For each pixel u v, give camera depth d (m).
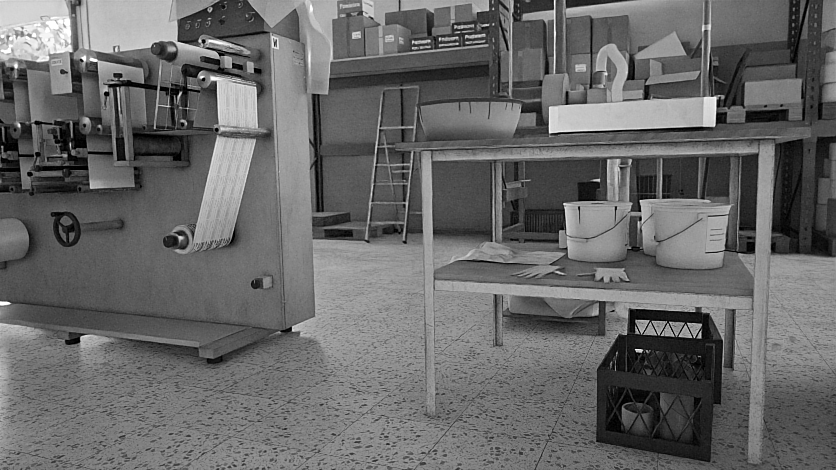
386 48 6.671
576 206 2.091
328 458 1.698
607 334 2.890
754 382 1.597
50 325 2.908
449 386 2.241
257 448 1.769
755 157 6.403
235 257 2.868
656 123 1.868
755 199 6.443
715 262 1.905
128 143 2.584
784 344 2.677
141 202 3.061
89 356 2.700
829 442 1.736
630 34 6.747
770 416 1.921
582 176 7.106
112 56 2.750
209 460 1.700
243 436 1.851
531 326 3.062
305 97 2.934
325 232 7.138
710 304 1.623
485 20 6.682
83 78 2.722
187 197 2.943
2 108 3.389
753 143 1.546
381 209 8.161
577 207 2.088
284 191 2.792
